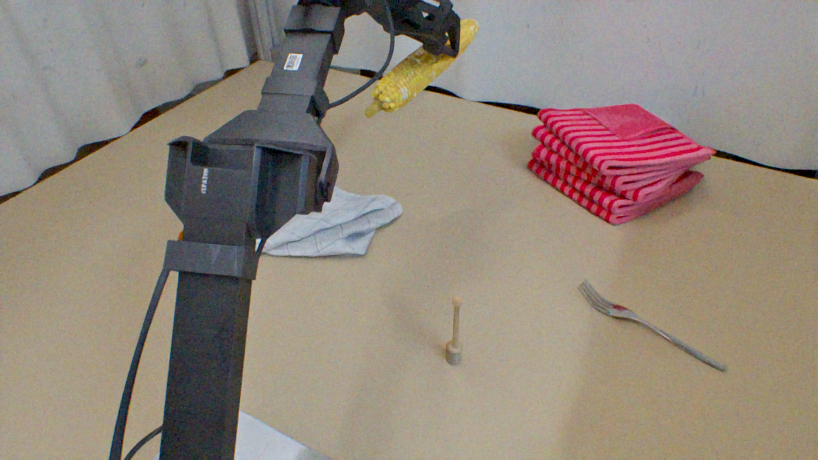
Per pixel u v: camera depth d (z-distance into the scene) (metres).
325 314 0.739
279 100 0.447
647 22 0.962
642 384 0.651
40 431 0.611
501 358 0.681
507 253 0.828
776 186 0.953
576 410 0.625
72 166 1.021
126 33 1.086
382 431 0.608
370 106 0.715
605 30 1.005
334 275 0.795
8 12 0.880
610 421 0.614
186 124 1.139
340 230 0.839
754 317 0.728
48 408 0.633
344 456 0.586
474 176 0.984
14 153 0.936
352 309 0.745
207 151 0.368
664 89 1.024
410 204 0.923
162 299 0.762
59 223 0.893
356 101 1.210
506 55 1.134
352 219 0.879
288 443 0.586
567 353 0.686
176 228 0.880
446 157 1.033
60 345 0.703
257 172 0.344
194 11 1.197
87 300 0.762
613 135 0.899
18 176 0.953
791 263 0.806
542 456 0.584
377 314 0.738
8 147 0.924
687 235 0.856
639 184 0.837
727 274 0.790
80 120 1.052
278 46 1.361
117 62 1.074
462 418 0.619
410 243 0.847
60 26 0.952
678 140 0.895
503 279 0.786
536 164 0.980
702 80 0.991
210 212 0.344
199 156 0.359
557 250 0.832
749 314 0.732
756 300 0.751
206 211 0.344
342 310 0.744
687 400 0.634
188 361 0.342
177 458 0.340
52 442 0.601
